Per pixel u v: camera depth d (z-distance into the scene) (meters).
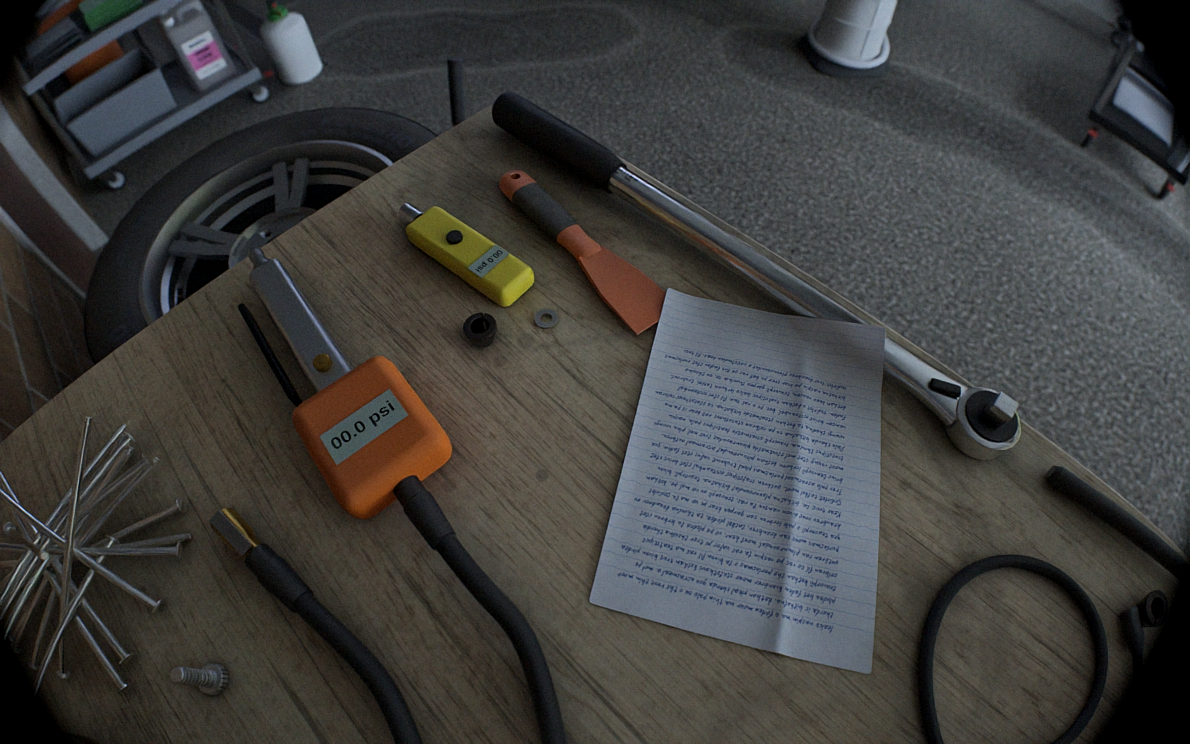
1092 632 0.258
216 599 0.289
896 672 0.261
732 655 0.270
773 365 0.356
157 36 2.530
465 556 0.282
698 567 0.293
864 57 2.021
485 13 2.389
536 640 0.267
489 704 0.262
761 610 0.280
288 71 2.103
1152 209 1.673
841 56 2.034
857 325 0.340
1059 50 2.221
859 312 0.377
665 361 0.361
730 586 0.287
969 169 1.768
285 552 0.303
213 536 0.308
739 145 1.844
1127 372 1.339
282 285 0.371
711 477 0.319
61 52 1.515
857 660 0.264
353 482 0.291
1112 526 0.283
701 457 0.325
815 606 0.280
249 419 0.349
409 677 0.269
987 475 0.312
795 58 2.128
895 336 0.366
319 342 0.344
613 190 0.427
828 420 0.335
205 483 0.326
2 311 0.668
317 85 2.144
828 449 0.325
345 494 0.289
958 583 0.275
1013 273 1.527
